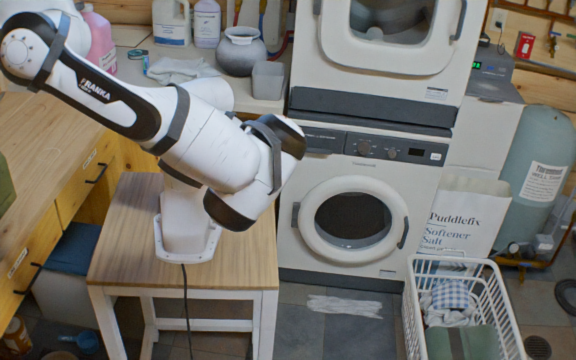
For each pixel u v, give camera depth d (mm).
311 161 1822
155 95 658
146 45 2093
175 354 1875
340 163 1814
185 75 1799
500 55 1976
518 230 2250
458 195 1927
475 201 1934
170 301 2093
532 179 2083
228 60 1774
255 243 1233
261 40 1983
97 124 1521
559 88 2240
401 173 1810
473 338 1751
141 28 2275
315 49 1567
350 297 2186
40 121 1518
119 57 1972
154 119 646
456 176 2022
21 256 1123
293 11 2143
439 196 1944
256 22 2116
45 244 1247
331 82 1629
